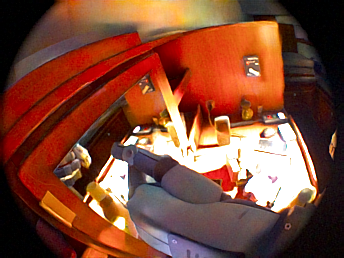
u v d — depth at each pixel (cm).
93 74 17.8
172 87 63.8
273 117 61.6
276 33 45.2
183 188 7.2
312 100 130.6
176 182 7.6
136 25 39.5
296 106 146.6
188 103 84.5
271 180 36.8
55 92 12.6
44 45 18.8
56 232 17.3
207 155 62.9
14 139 8.0
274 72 57.6
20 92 8.7
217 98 77.4
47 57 13.0
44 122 12.5
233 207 5.8
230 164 44.6
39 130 11.8
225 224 5.1
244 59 57.8
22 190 8.5
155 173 8.8
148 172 9.4
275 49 50.4
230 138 60.8
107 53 20.4
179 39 63.8
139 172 10.8
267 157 49.8
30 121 9.8
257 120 68.4
